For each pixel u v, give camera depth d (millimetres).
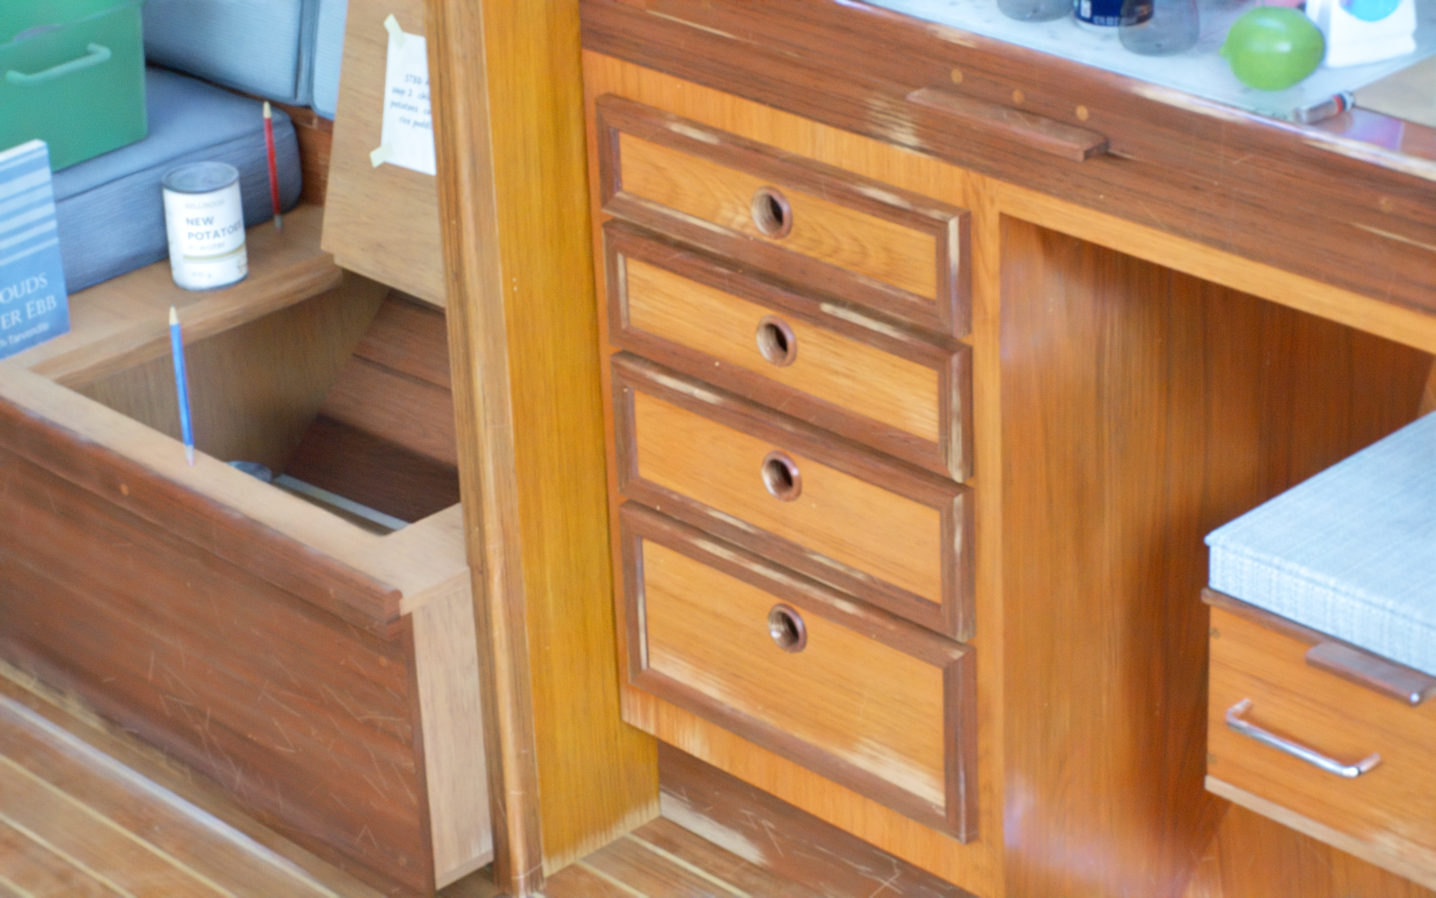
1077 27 2723
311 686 3220
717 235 2918
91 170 3689
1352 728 2695
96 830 3374
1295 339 3026
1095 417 2862
